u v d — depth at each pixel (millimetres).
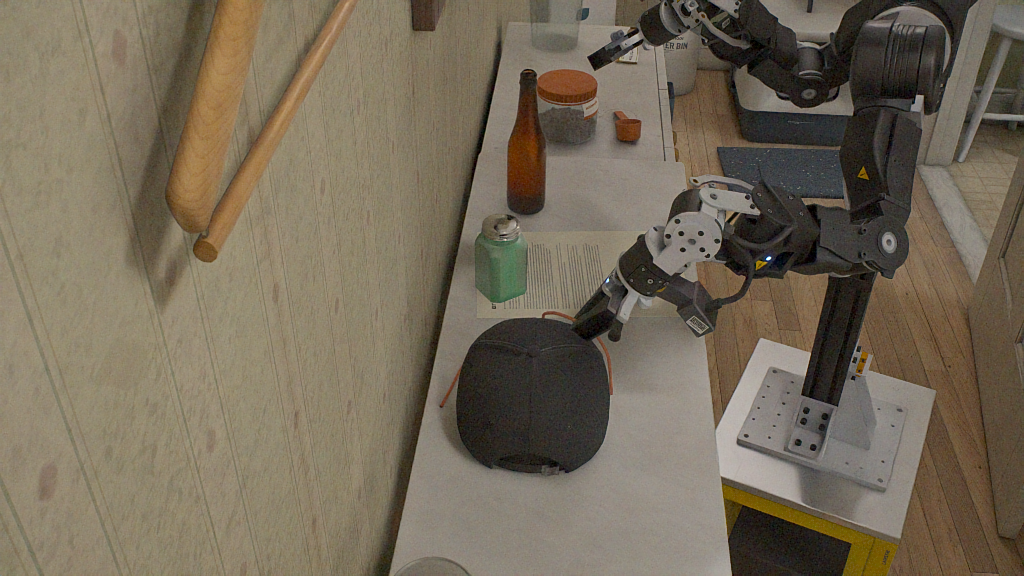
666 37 1475
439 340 1325
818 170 3274
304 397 717
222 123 419
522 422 1078
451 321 1357
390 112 986
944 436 2312
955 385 2453
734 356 2534
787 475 1578
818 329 1530
